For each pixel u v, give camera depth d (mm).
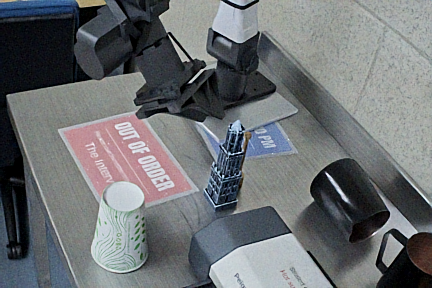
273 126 1044
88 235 784
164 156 934
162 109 801
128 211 686
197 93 792
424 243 761
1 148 1433
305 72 1095
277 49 1157
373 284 800
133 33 699
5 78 1303
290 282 681
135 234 716
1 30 1204
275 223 757
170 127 995
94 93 1032
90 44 674
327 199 846
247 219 750
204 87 797
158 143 956
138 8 706
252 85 1101
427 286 698
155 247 789
